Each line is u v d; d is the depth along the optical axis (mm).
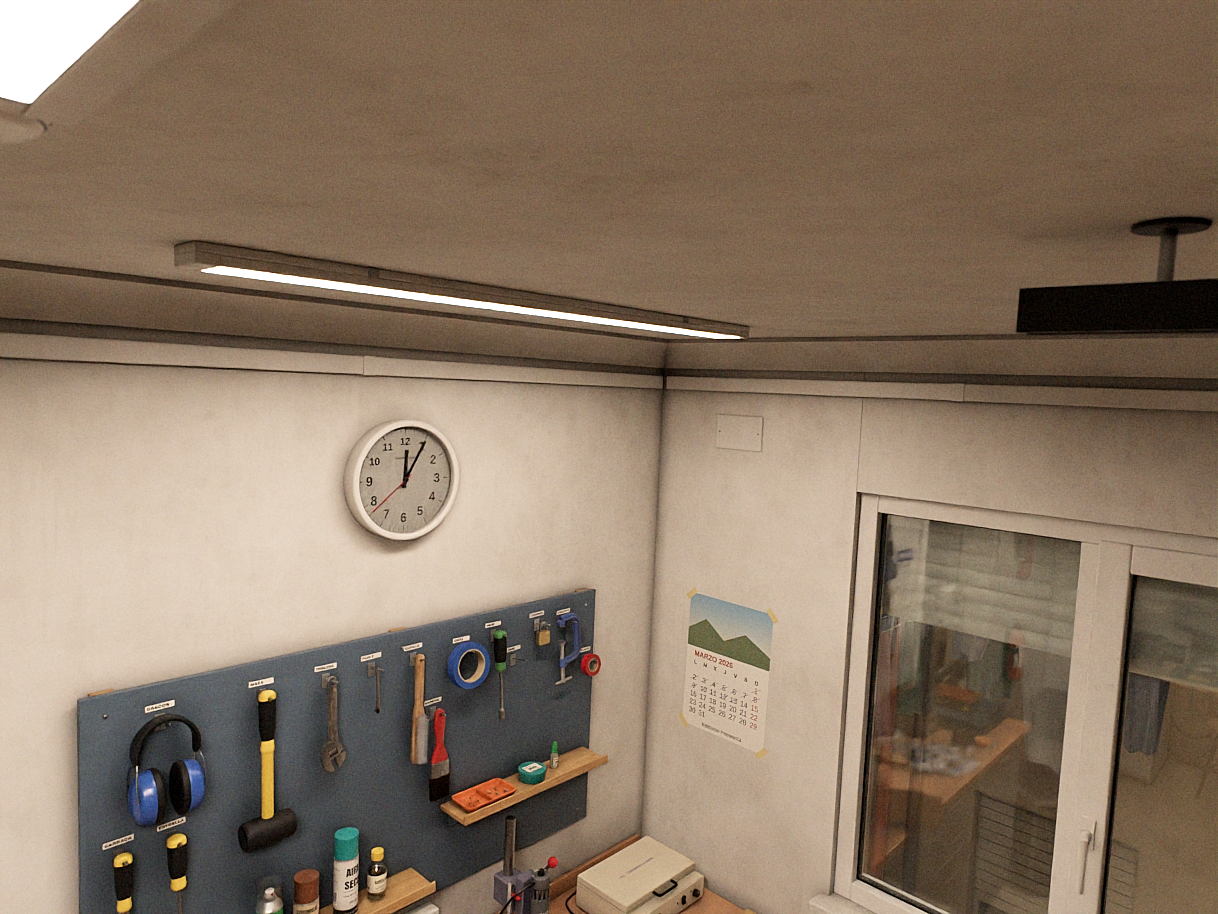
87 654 1438
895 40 350
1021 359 1787
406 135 518
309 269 1077
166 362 1471
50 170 653
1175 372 1603
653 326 1616
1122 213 639
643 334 2258
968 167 533
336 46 383
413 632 1903
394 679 1876
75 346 1366
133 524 1474
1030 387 1782
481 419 2032
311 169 613
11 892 1385
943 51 359
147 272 1316
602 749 2479
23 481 1347
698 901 2374
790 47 362
